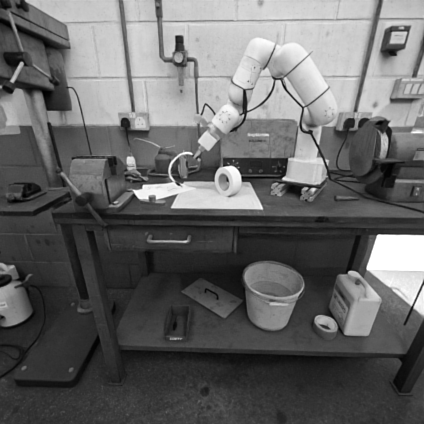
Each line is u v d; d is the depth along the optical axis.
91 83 1.240
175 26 1.132
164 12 1.112
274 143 1.082
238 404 1.071
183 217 0.752
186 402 1.079
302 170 0.900
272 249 1.603
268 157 1.107
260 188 1.008
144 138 1.342
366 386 1.143
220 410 1.050
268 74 1.197
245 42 1.147
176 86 1.232
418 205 0.821
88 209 0.692
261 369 1.218
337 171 1.305
